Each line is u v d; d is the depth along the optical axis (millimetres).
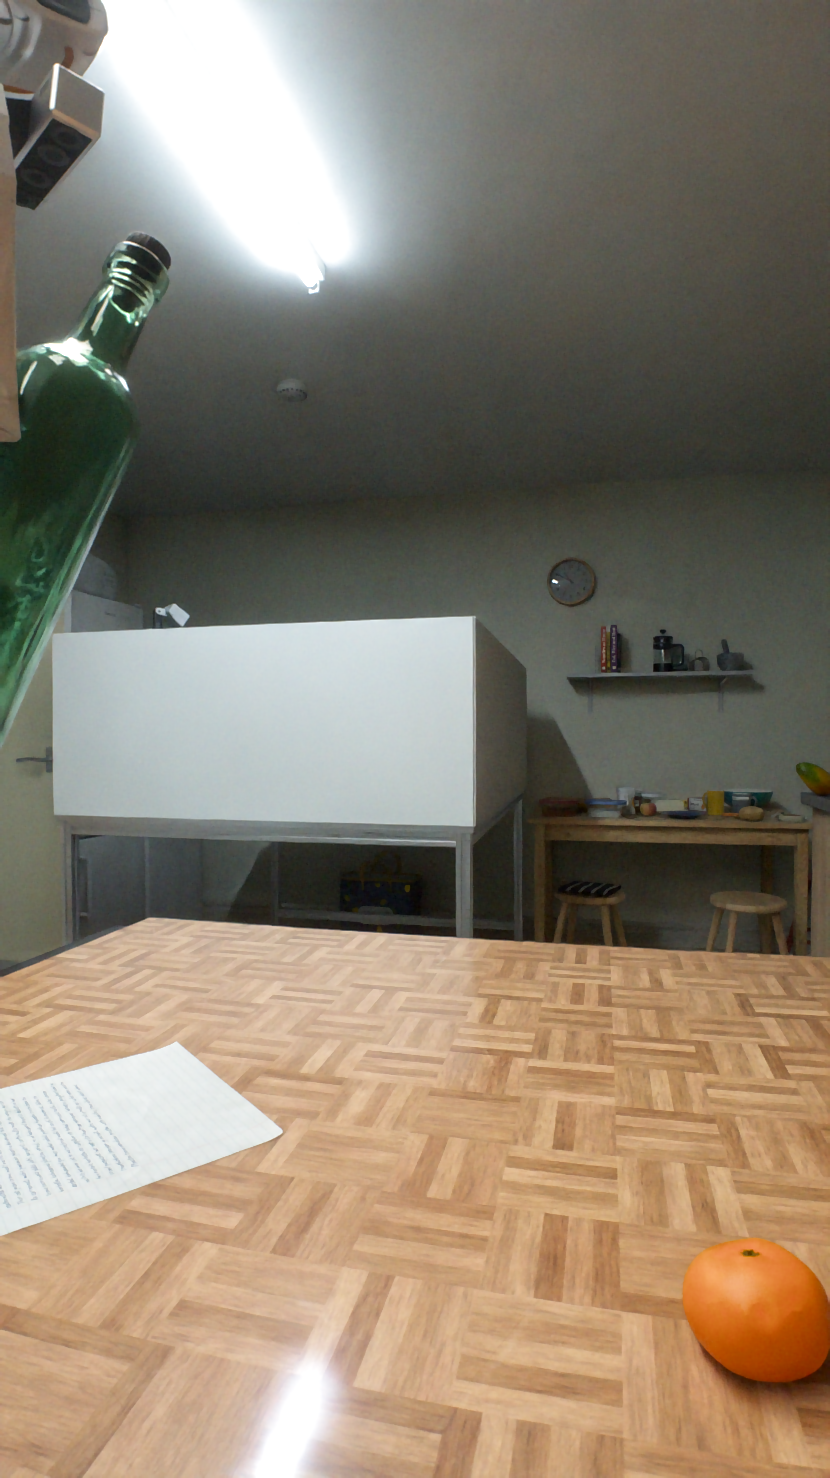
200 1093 636
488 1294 402
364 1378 346
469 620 2003
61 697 2285
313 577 4361
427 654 2029
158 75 1447
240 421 3184
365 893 3984
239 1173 518
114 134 1599
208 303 2285
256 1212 474
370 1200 488
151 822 2227
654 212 1870
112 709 2245
